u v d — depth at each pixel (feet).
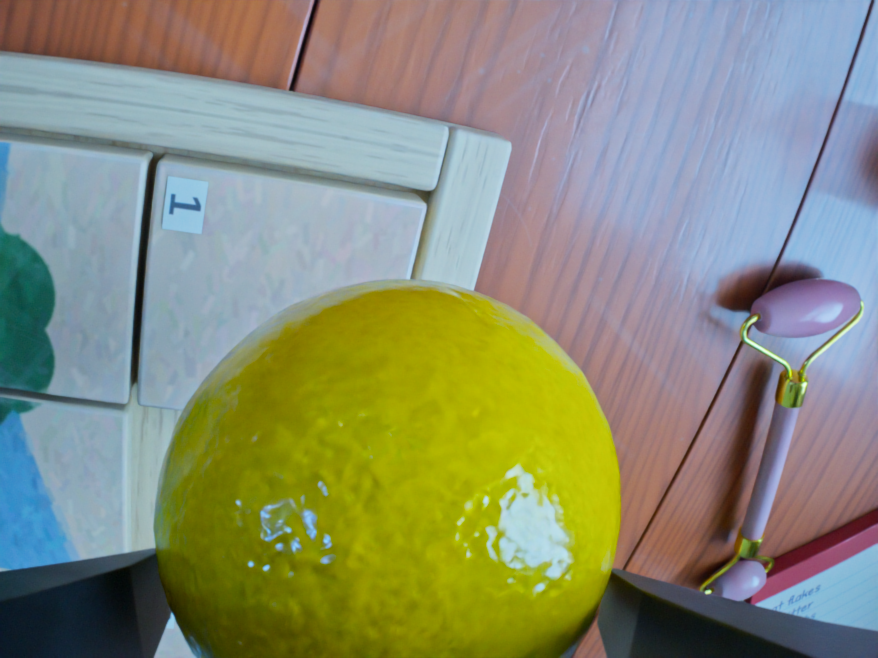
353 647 0.204
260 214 0.487
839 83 0.609
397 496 0.211
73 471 0.534
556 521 0.229
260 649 0.208
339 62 0.505
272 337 0.266
